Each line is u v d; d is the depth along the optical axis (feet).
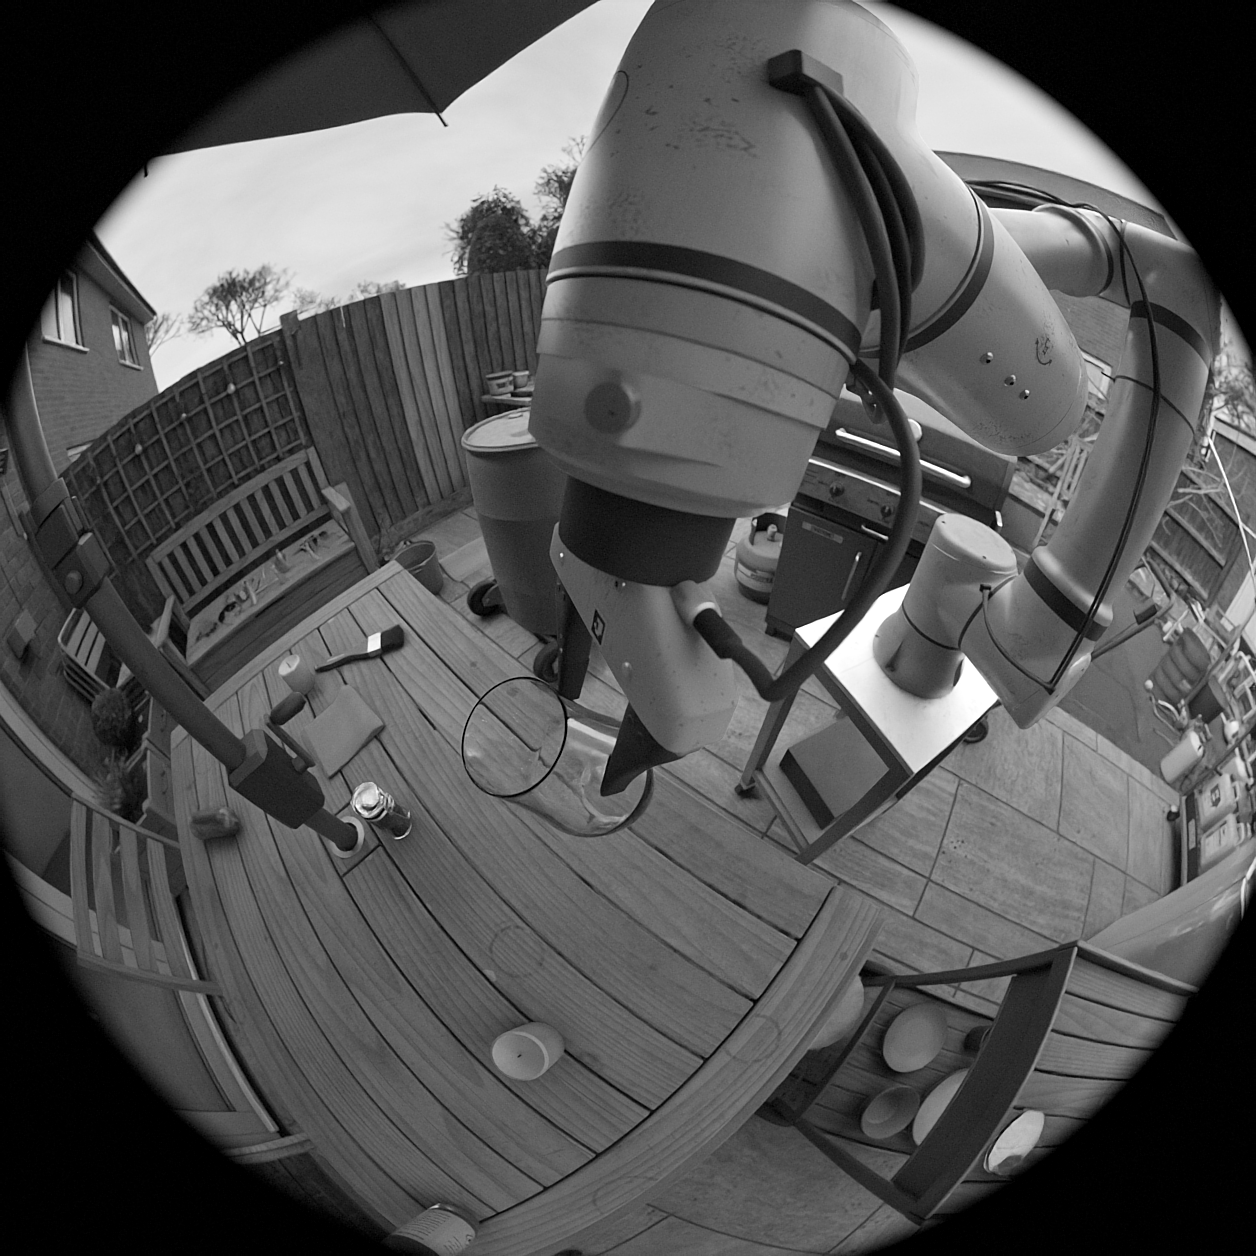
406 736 2.019
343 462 6.322
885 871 3.278
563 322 0.276
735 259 0.200
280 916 1.165
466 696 2.223
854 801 2.945
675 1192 0.977
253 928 1.064
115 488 2.523
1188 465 4.409
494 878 1.496
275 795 1.088
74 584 0.312
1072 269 0.413
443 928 1.341
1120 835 2.447
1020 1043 0.515
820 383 0.279
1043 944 2.016
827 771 3.178
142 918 0.773
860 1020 2.179
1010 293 0.208
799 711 4.860
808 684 5.151
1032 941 2.112
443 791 1.794
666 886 1.478
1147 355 0.370
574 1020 1.056
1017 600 1.291
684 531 0.397
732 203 0.173
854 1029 2.123
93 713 1.921
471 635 2.577
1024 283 0.198
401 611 2.787
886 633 2.191
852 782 3.073
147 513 3.290
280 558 4.972
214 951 0.861
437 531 8.476
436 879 1.466
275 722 1.091
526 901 1.428
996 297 0.216
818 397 0.291
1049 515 7.162
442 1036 0.937
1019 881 2.715
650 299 0.230
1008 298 0.213
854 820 2.270
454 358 7.031
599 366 0.261
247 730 1.963
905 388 0.455
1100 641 5.225
